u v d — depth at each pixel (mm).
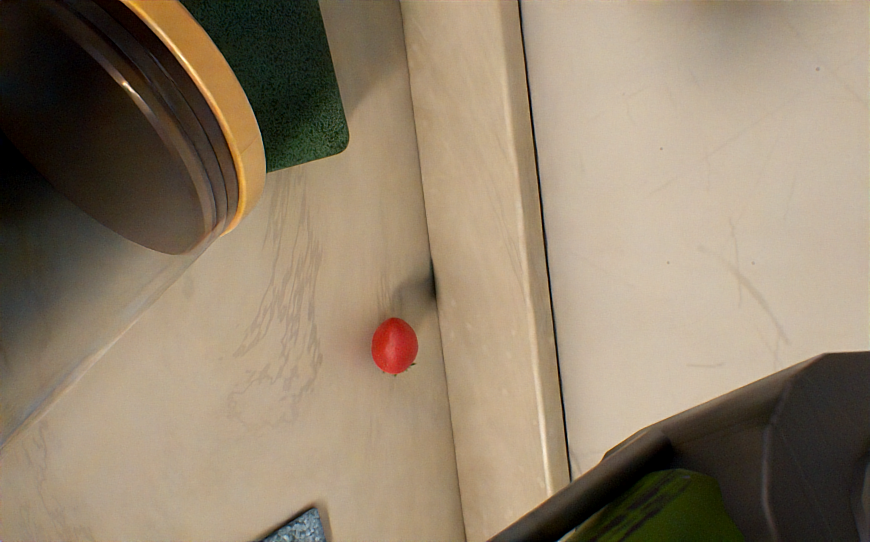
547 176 402
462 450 437
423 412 426
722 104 340
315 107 339
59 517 294
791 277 332
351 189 394
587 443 410
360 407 396
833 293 323
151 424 320
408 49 418
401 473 414
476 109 396
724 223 347
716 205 348
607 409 400
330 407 383
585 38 377
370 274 402
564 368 413
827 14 309
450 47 400
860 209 312
